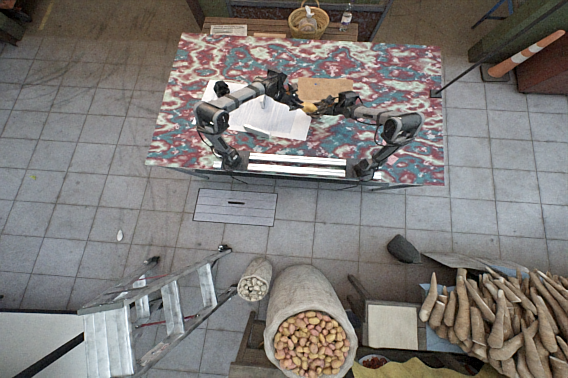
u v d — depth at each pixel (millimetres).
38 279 1528
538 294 1006
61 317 1262
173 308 998
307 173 904
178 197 1643
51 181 1685
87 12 2048
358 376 860
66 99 1844
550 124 1731
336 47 1086
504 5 1996
